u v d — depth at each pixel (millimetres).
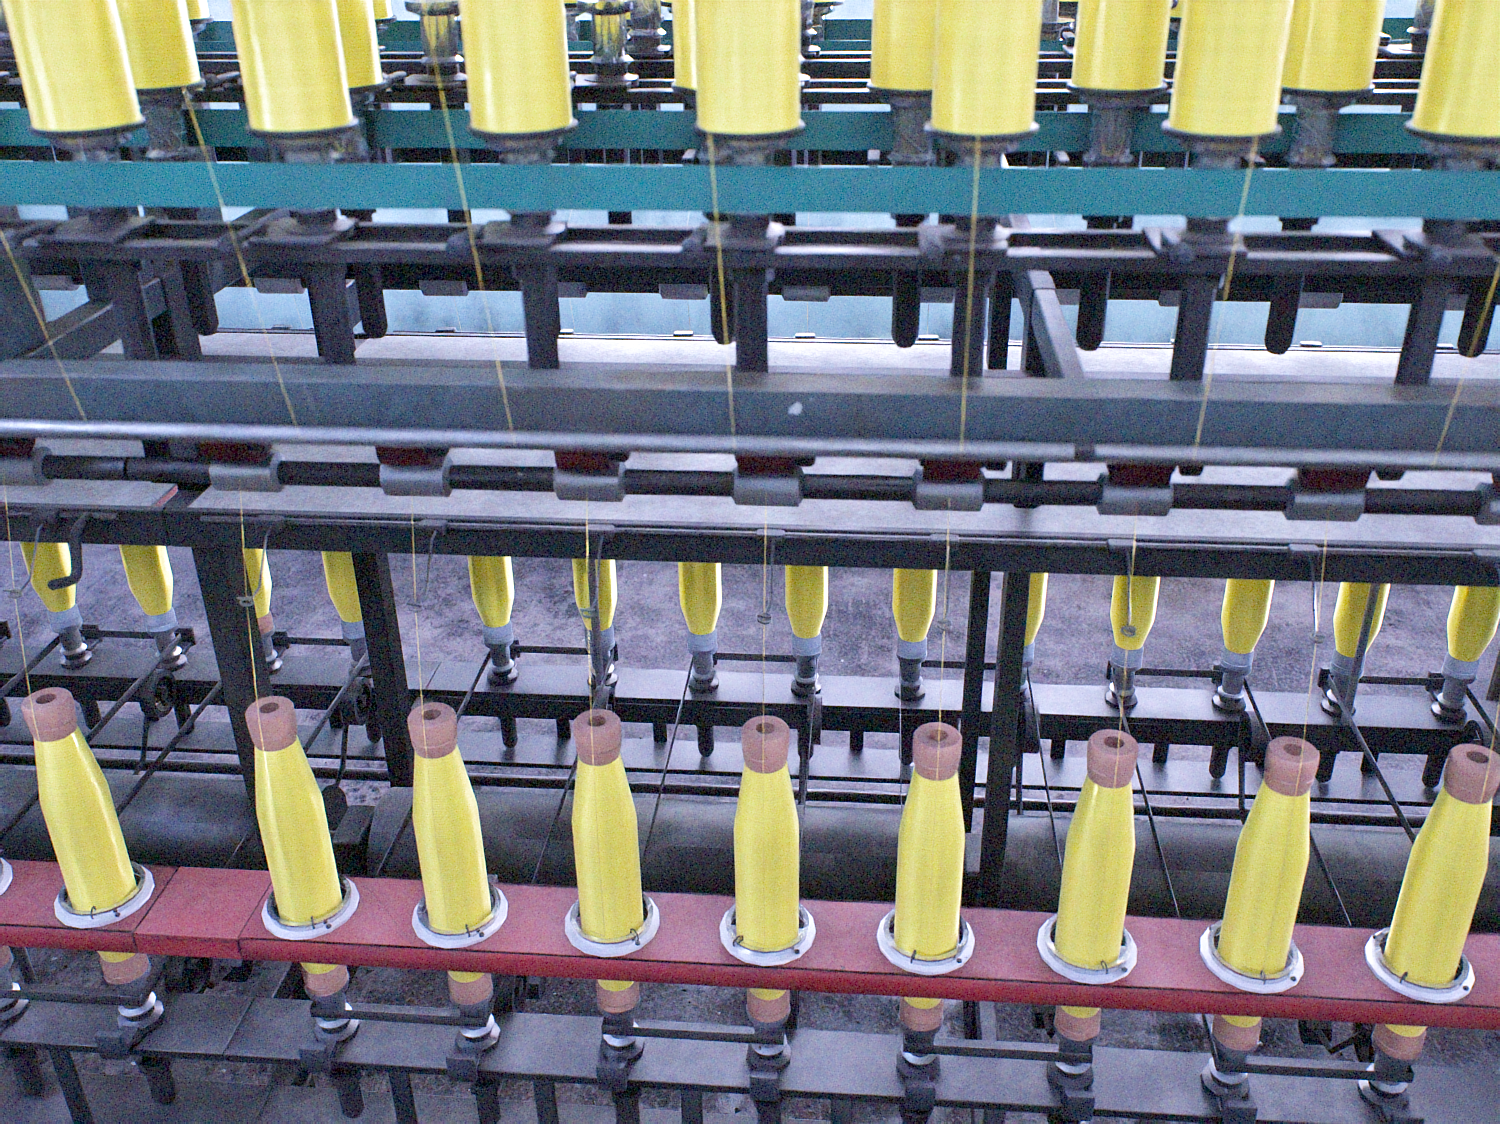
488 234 1037
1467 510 1223
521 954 1441
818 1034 1583
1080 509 1379
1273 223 4133
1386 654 3121
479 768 2771
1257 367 1748
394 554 3626
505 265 1790
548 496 1422
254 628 1576
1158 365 1759
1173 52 1512
